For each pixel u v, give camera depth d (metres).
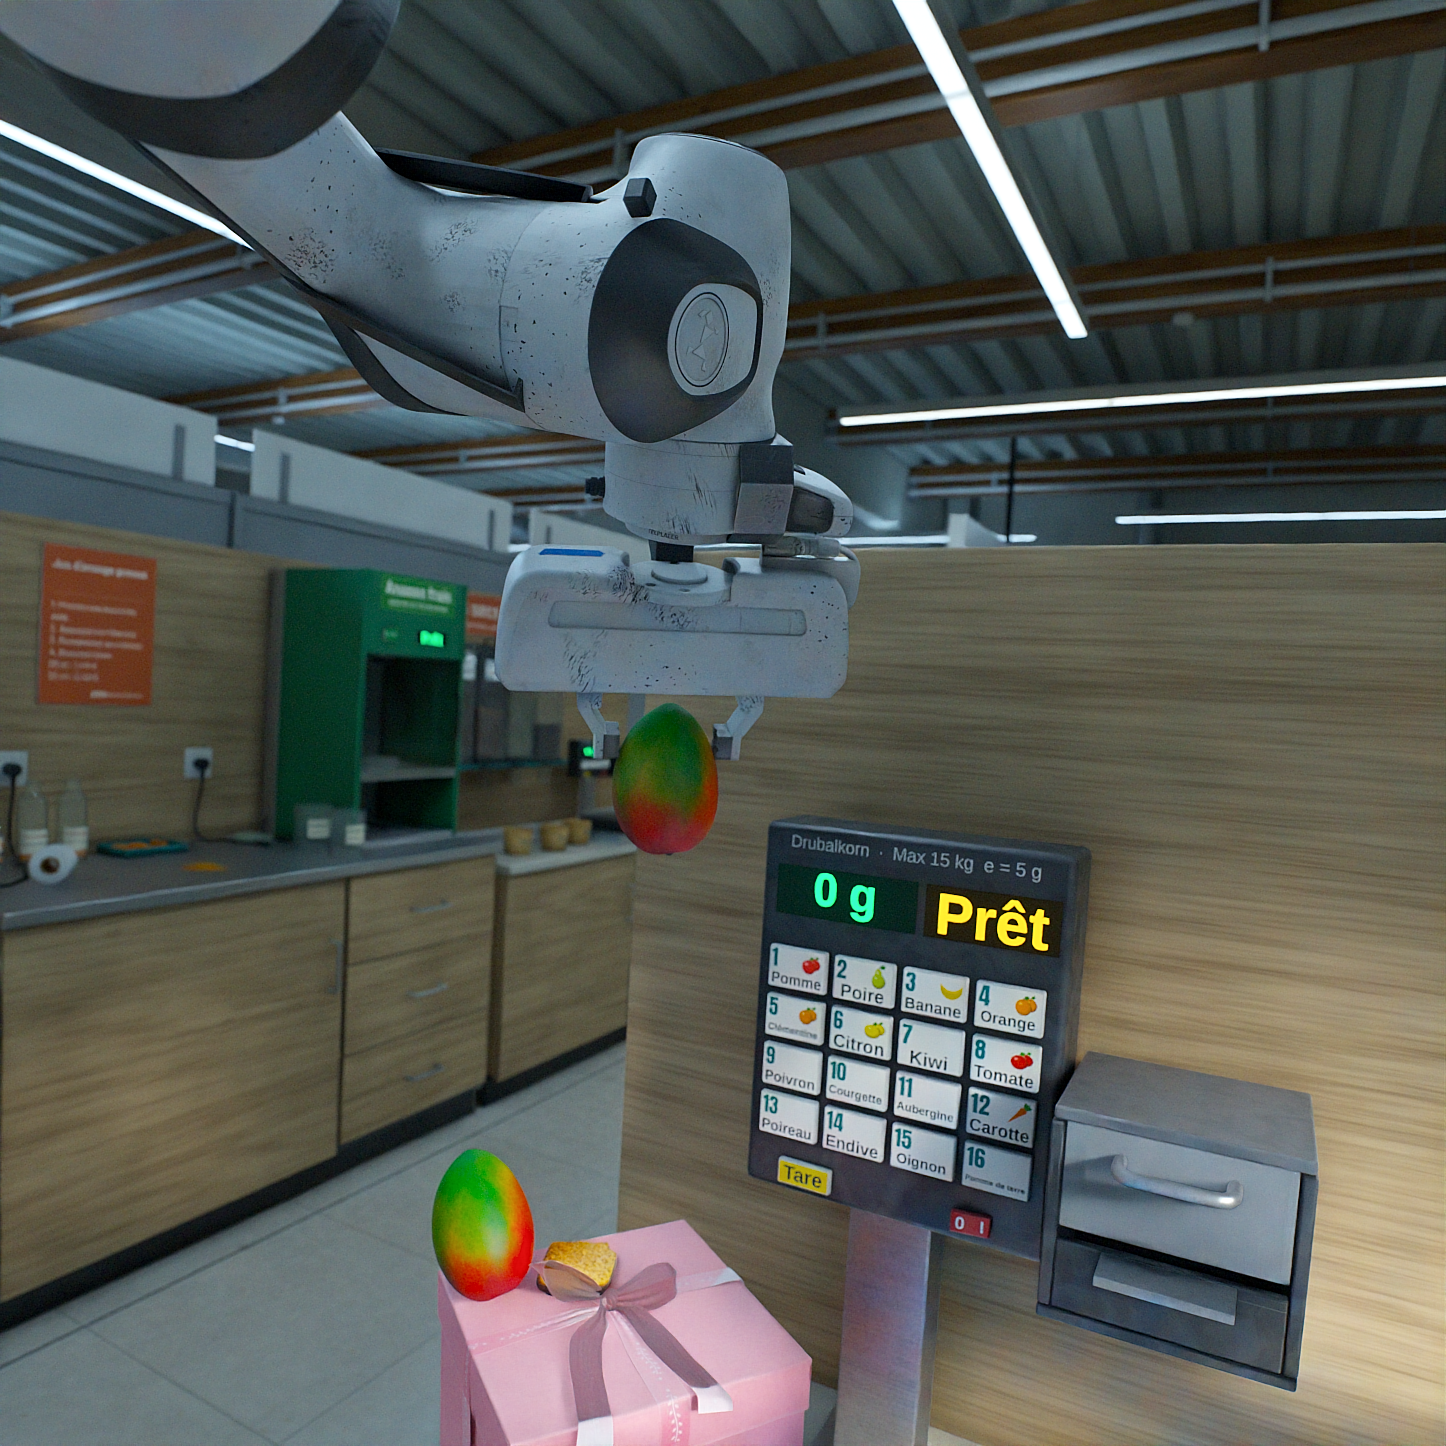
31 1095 2.005
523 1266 0.631
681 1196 0.892
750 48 3.929
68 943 2.054
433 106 4.315
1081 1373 0.734
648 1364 0.584
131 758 2.727
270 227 0.375
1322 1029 0.662
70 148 3.210
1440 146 4.232
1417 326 5.924
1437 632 0.631
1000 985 0.663
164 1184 2.274
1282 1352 0.541
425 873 2.941
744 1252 0.863
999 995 0.663
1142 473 9.316
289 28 0.242
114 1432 1.777
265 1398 1.899
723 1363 0.588
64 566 2.531
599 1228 2.608
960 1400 0.776
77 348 7.866
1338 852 0.658
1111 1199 0.686
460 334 0.424
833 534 0.542
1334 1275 0.658
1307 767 0.666
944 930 0.687
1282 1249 0.637
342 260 0.407
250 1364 1.992
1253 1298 0.548
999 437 7.906
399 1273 2.347
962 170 4.686
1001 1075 0.662
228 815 3.001
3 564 2.409
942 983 0.681
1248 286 5.073
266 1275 2.299
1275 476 8.755
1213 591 0.692
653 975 0.905
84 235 5.746
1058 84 3.432
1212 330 6.423
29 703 2.485
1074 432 7.627
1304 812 0.667
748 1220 0.861
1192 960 0.699
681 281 0.400
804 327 6.217
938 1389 0.784
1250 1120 0.589
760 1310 0.643
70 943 2.057
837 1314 0.824
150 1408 1.846
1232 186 4.539
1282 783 0.673
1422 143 4.055
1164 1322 0.569
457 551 3.862
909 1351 0.712
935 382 7.613
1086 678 0.732
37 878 2.203
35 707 2.499
